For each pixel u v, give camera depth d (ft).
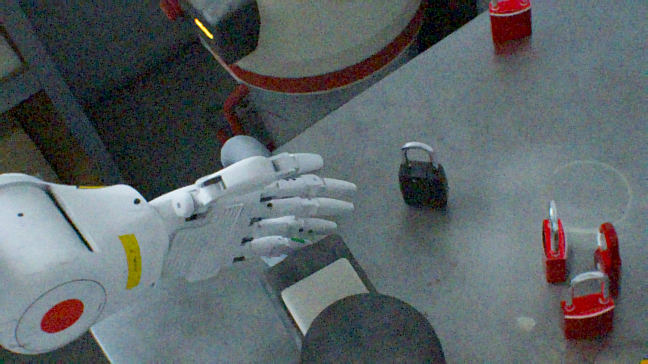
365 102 3.349
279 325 2.955
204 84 7.553
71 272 2.069
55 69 5.689
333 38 4.110
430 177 2.954
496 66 3.335
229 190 2.317
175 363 2.947
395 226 3.068
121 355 2.993
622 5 3.381
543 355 2.762
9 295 2.035
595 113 3.164
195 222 2.401
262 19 4.081
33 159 6.279
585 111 3.175
